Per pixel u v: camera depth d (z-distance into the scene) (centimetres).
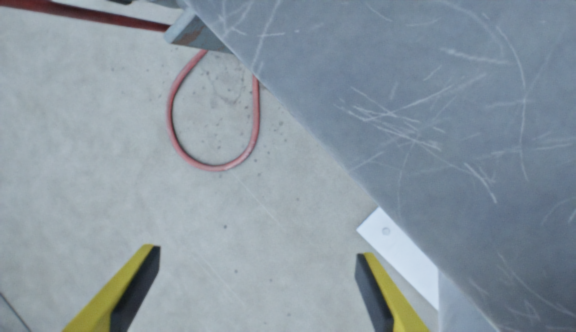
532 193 18.8
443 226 19.5
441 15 19.2
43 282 131.8
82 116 127.1
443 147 19.4
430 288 107.8
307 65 20.5
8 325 134.9
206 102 119.3
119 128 124.8
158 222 123.4
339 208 113.0
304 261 115.3
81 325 7.9
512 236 19.0
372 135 20.0
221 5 21.3
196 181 120.7
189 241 121.7
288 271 116.3
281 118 115.2
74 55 126.9
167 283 123.5
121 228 125.8
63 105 128.2
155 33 121.6
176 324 123.4
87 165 127.3
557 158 18.5
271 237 116.9
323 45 20.3
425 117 19.5
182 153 119.6
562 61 18.3
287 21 20.6
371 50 19.9
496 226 19.1
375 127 20.0
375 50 19.9
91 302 8.7
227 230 119.4
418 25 19.5
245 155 115.9
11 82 131.6
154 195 123.4
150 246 11.6
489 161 19.1
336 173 112.8
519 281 19.0
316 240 114.5
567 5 18.2
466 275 19.4
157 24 72.9
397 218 19.9
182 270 122.5
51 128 129.3
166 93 121.5
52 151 129.5
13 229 133.3
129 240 125.5
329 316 114.5
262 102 116.1
